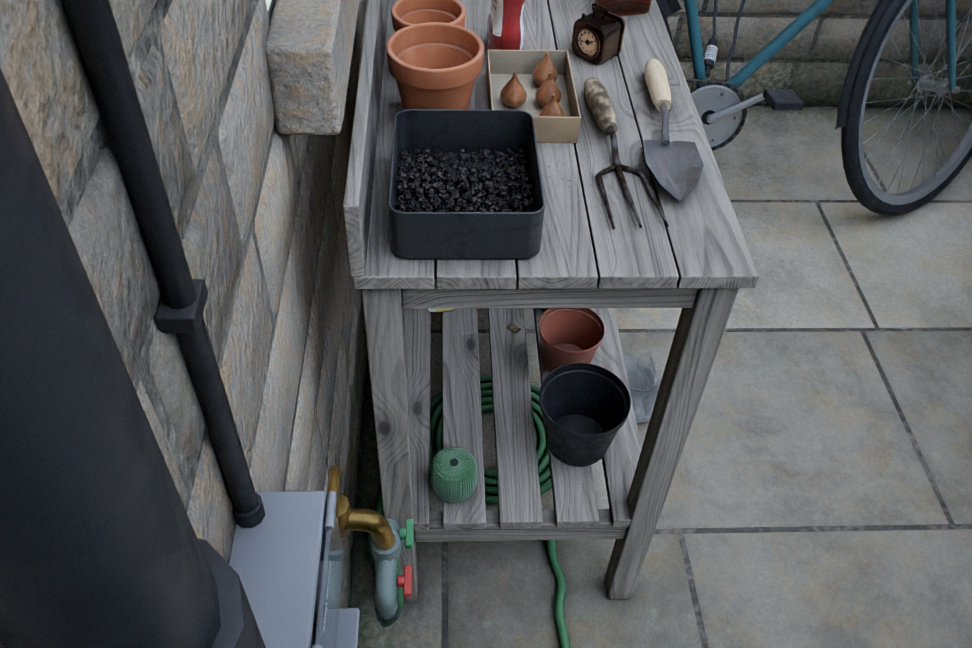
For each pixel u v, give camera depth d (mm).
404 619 1540
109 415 224
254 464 783
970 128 2423
